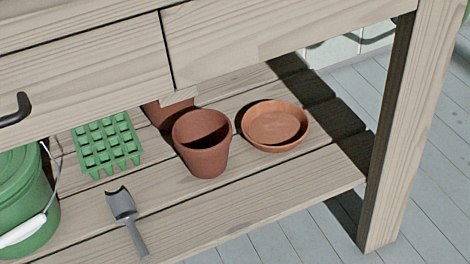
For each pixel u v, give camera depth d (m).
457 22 0.706
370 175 0.950
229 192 0.973
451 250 1.109
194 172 0.989
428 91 0.791
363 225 1.062
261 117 1.103
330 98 1.155
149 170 1.031
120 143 1.023
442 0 0.663
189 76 0.572
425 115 0.834
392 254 1.114
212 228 0.917
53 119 0.528
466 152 1.304
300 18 0.583
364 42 1.556
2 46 0.426
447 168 1.272
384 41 1.591
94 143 1.030
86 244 0.916
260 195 0.962
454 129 1.364
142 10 0.458
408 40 0.698
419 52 0.716
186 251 0.888
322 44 1.486
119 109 0.556
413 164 0.930
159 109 1.039
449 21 0.698
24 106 0.474
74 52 0.487
